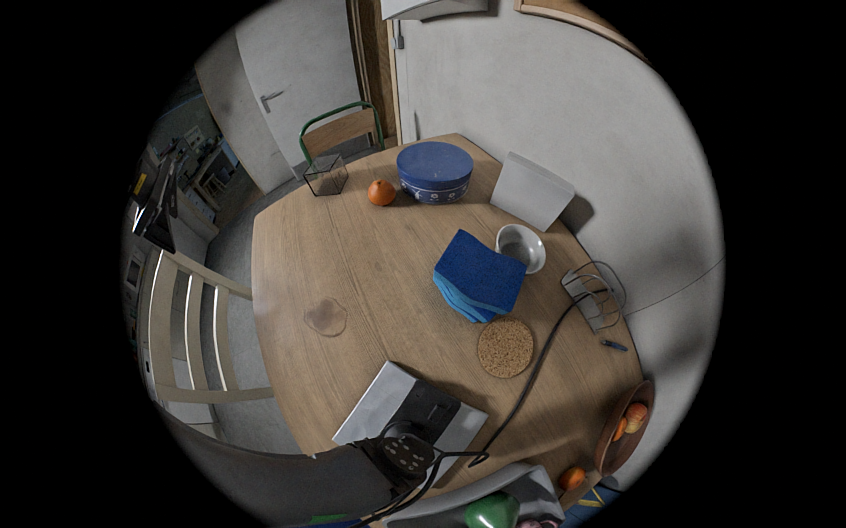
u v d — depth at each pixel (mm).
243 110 666
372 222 359
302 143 538
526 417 196
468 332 266
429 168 337
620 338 229
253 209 1462
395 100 764
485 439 186
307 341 256
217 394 162
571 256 322
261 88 576
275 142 1175
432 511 85
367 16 475
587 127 188
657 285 151
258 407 658
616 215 223
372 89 1273
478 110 415
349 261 321
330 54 681
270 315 271
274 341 250
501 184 323
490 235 343
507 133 386
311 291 295
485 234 344
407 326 271
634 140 107
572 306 268
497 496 96
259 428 573
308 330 264
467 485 138
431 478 88
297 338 257
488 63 263
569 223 357
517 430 187
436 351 254
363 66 954
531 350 242
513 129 361
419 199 372
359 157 1699
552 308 276
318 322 271
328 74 850
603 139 171
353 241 340
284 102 836
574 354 234
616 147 154
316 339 258
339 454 69
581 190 284
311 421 193
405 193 387
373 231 349
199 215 987
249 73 371
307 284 301
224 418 493
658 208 117
